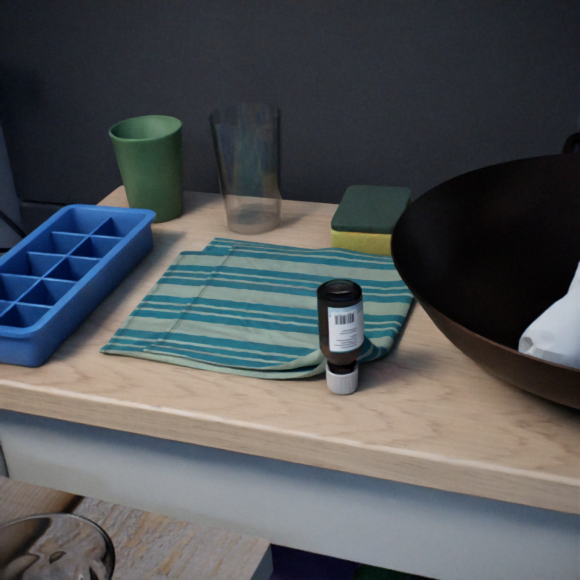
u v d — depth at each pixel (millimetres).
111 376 715
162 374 713
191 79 1044
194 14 1005
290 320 764
